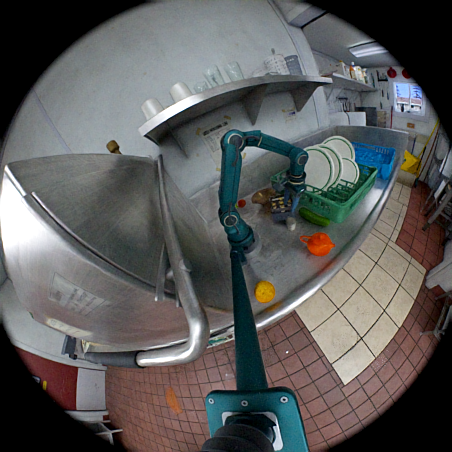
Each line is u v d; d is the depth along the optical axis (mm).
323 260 313
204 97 246
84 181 74
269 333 778
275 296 321
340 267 244
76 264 53
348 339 413
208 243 500
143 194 204
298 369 457
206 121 492
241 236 403
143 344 266
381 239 662
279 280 350
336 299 678
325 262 305
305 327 674
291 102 507
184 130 487
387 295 386
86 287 67
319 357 449
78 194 64
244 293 150
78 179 66
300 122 617
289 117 579
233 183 285
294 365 495
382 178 307
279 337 717
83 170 87
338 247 307
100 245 75
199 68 284
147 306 116
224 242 605
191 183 674
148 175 277
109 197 110
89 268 60
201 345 90
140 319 133
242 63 298
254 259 454
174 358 84
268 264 410
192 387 567
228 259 516
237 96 387
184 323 192
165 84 297
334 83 409
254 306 329
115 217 109
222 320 261
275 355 620
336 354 391
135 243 124
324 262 307
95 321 105
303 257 359
